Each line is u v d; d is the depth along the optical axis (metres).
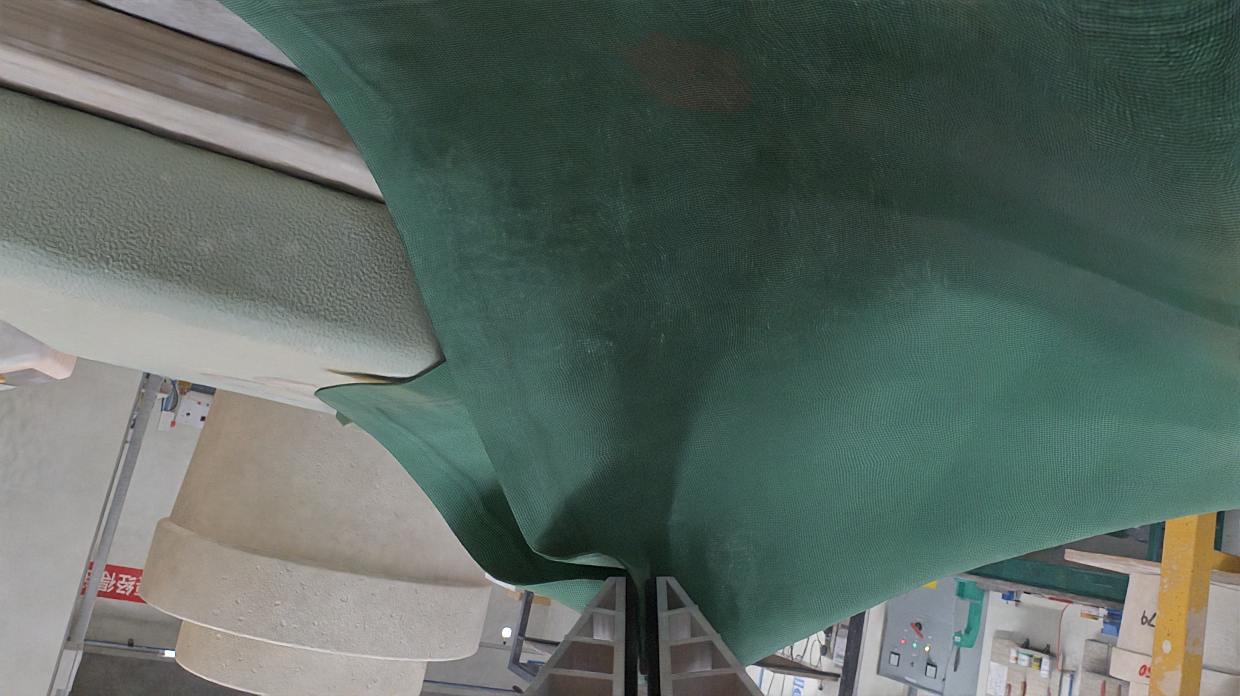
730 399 0.167
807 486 0.171
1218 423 0.142
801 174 0.132
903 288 0.146
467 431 0.180
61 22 0.134
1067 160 0.094
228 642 0.484
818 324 0.156
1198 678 1.181
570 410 0.166
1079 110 0.084
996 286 0.138
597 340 0.159
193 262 0.147
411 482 0.493
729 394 0.166
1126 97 0.078
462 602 0.511
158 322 0.156
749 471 0.173
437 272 0.154
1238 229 0.087
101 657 7.610
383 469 0.487
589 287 0.154
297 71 0.147
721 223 0.145
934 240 0.134
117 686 7.643
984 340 0.149
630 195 0.144
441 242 0.153
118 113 0.145
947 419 0.161
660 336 0.159
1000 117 0.097
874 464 0.167
